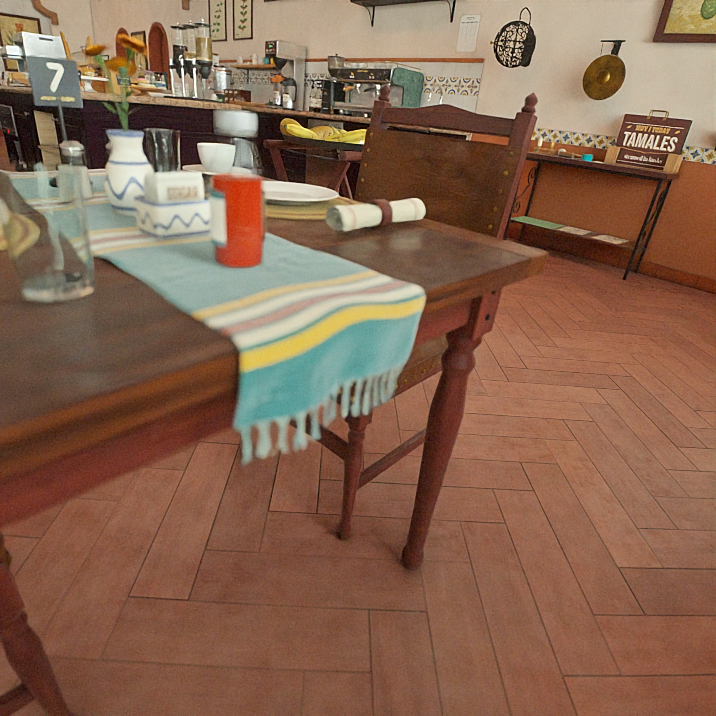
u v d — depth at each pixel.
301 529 1.092
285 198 0.817
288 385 0.356
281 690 0.777
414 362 0.955
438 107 1.063
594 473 1.381
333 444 0.990
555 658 0.869
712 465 1.470
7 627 0.521
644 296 3.121
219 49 6.722
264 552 1.024
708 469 1.449
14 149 4.881
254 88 6.401
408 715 0.760
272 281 0.448
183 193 0.539
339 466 1.303
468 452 1.416
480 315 0.698
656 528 1.199
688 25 3.019
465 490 1.265
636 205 3.589
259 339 0.332
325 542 1.066
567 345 2.230
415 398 1.665
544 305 2.729
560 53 3.645
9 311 0.337
